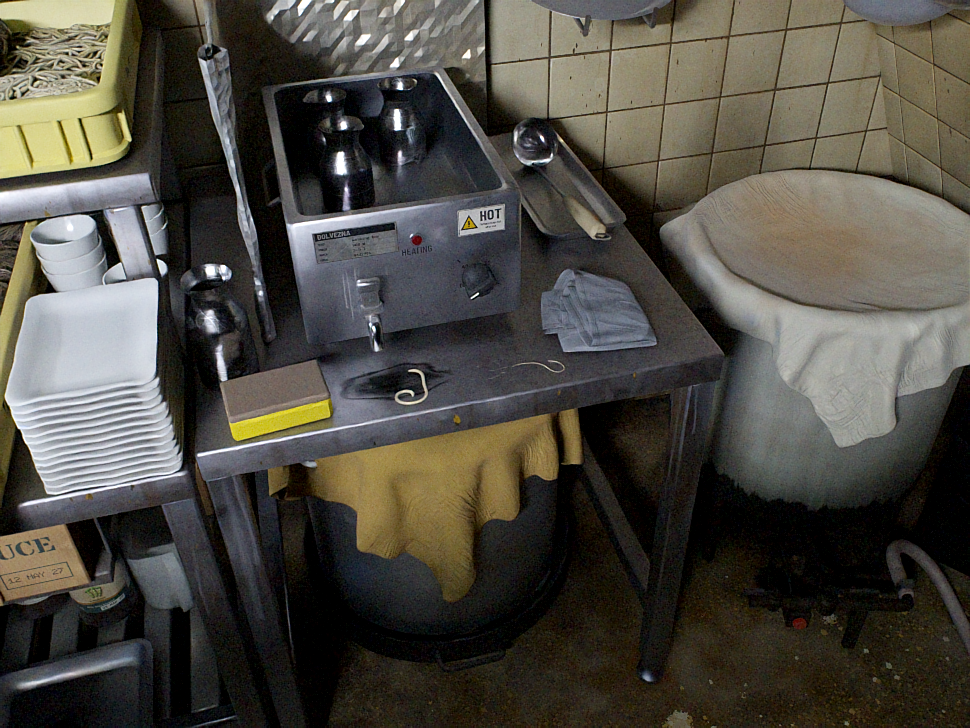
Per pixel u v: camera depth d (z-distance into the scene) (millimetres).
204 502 1465
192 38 1231
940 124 1449
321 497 1212
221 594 1004
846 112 1582
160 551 1389
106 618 1305
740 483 1392
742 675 1375
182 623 1471
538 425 1175
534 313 1044
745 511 1634
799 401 1251
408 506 1180
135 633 1458
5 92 857
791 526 1604
